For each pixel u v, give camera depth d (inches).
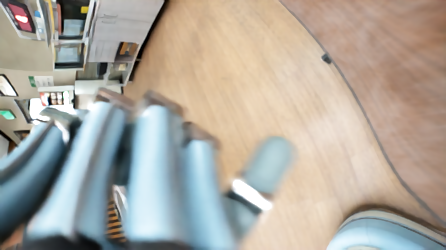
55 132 1.98
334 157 34.22
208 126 63.72
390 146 7.48
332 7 9.11
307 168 39.13
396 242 19.39
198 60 65.44
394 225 21.35
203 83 64.19
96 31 72.14
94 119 2.26
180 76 74.40
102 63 96.86
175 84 77.48
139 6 71.78
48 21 70.82
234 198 3.09
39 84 100.35
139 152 2.43
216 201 2.58
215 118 60.95
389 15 7.10
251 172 3.14
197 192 2.64
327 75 34.46
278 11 40.97
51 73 99.01
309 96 38.11
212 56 60.02
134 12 73.53
